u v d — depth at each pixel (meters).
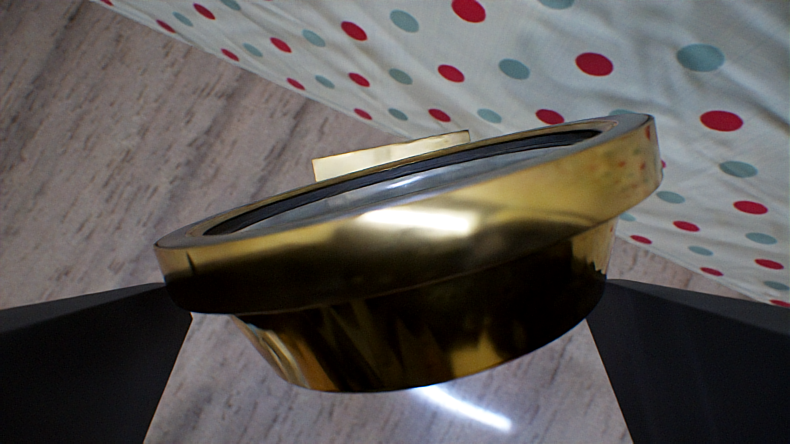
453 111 0.263
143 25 0.346
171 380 0.308
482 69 0.212
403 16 0.201
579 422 0.310
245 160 0.332
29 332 0.058
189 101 0.337
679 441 0.069
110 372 0.074
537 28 0.172
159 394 0.090
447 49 0.209
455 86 0.236
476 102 0.242
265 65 0.320
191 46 0.344
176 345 0.097
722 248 0.274
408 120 0.301
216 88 0.339
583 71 0.183
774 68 0.142
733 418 0.058
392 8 0.199
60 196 0.325
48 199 0.325
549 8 0.160
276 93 0.340
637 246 0.328
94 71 0.340
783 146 0.172
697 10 0.135
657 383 0.075
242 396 0.308
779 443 0.051
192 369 0.309
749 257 0.269
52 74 0.339
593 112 0.205
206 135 0.334
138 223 0.323
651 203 0.261
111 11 0.347
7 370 0.054
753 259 0.269
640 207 0.271
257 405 0.307
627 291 0.085
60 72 0.339
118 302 0.077
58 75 0.338
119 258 0.319
